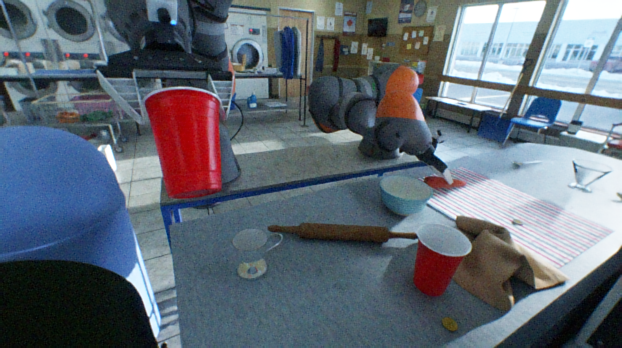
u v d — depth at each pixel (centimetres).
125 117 397.7
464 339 45.8
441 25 547.4
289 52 406.3
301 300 51.3
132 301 60.5
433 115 584.4
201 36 82.3
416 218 77.7
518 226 75.9
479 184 98.8
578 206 88.0
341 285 54.9
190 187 31.1
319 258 61.5
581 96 379.4
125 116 402.5
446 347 44.4
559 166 119.0
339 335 45.4
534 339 37.4
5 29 444.0
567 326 48.2
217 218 73.5
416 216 78.6
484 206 84.9
